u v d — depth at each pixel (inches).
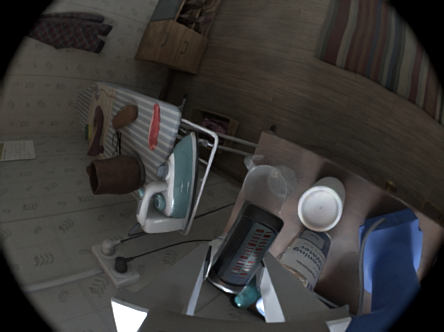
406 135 32.60
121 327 2.51
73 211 24.89
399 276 6.32
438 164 27.19
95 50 42.87
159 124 24.97
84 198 28.77
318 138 45.65
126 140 29.75
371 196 12.72
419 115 29.74
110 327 12.64
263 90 52.59
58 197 25.72
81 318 11.83
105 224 25.82
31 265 13.25
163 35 48.26
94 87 35.20
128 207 31.73
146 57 52.52
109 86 33.31
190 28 54.04
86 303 13.72
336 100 42.19
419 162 30.80
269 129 52.60
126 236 25.54
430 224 9.28
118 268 17.93
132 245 24.47
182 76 68.50
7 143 29.15
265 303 4.29
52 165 32.46
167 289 3.49
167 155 24.61
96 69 48.81
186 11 54.44
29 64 30.74
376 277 8.28
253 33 52.31
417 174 31.25
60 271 15.27
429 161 28.94
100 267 18.46
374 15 31.23
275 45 49.16
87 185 32.30
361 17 33.73
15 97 31.15
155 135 25.02
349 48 37.87
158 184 20.37
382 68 33.75
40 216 20.26
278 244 17.33
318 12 40.54
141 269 21.37
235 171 59.08
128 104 29.20
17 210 18.15
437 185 27.44
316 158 15.20
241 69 55.67
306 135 47.28
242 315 19.28
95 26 37.86
